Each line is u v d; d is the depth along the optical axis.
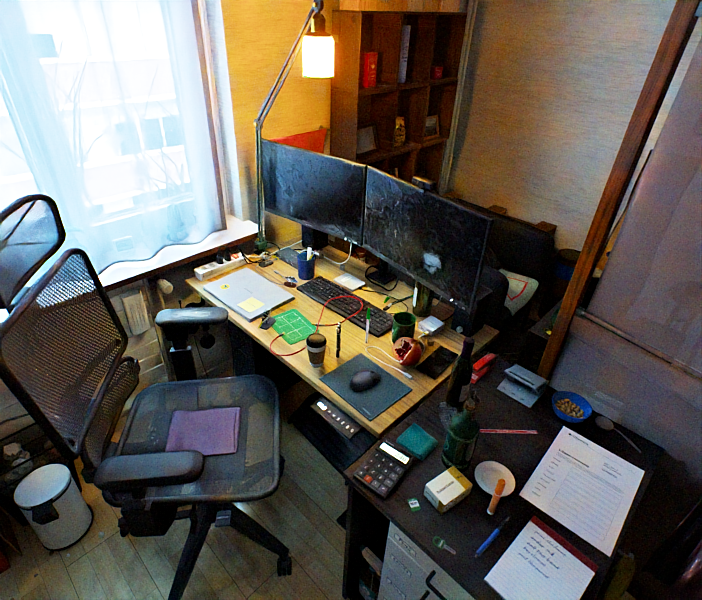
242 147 1.978
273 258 2.051
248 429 1.467
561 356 1.448
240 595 1.550
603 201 1.179
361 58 2.088
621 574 1.055
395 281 1.915
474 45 2.790
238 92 1.855
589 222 2.698
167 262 1.805
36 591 1.548
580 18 2.350
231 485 1.287
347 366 1.459
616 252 1.207
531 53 2.576
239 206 2.121
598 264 2.639
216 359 2.406
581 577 0.935
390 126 2.362
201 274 1.849
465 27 2.678
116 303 1.778
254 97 1.917
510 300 2.355
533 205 2.908
